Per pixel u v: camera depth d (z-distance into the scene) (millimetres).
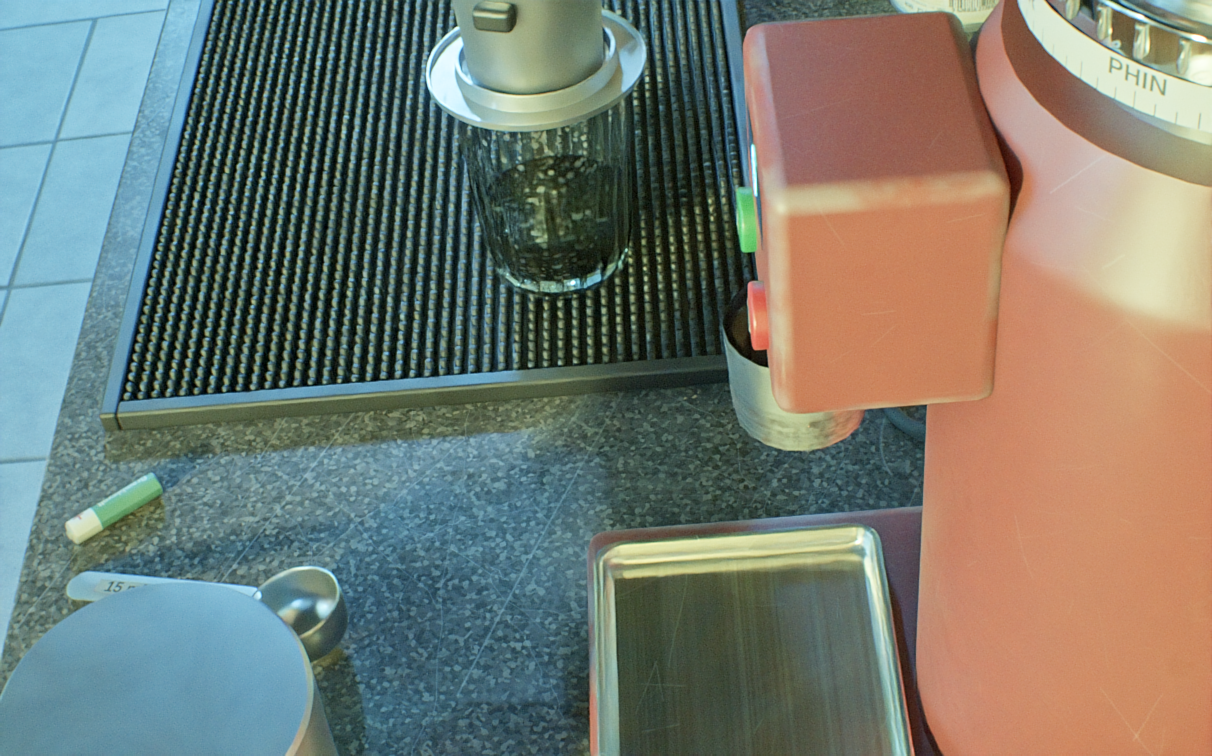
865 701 660
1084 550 511
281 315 876
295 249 917
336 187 940
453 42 832
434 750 707
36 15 2836
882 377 500
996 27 491
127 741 562
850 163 467
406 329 865
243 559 784
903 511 727
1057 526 513
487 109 793
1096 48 437
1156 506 487
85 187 2502
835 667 672
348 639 749
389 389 833
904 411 813
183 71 1028
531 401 836
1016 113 470
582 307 871
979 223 466
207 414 838
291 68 1032
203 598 602
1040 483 508
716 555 713
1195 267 440
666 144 942
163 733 563
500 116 789
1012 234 470
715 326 855
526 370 835
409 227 916
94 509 796
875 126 477
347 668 739
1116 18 427
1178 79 425
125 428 843
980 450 527
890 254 472
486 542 780
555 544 776
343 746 712
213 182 953
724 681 672
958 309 485
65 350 2270
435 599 760
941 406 547
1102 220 450
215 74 1024
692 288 869
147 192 970
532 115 787
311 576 749
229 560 784
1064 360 474
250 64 1027
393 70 1017
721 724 659
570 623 746
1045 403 489
